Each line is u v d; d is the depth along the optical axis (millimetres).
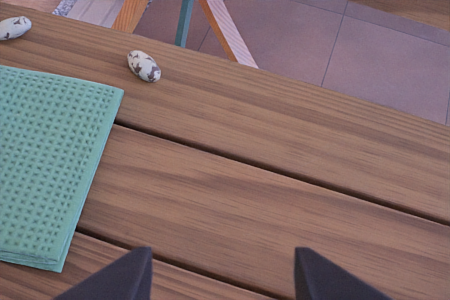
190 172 452
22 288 395
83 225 424
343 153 468
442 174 461
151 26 1601
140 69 487
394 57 1583
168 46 521
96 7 1632
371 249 423
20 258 394
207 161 458
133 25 1467
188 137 469
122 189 441
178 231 425
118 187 442
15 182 426
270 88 500
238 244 421
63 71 500
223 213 434
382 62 1571
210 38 1585
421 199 448
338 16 1658
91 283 104
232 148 465
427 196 450
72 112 466
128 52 515
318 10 1667
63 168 438
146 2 1453
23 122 458
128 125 478
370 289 101
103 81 496
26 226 405
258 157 462
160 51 517
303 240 425
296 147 469
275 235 426
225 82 501
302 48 1582
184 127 474
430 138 480
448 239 430
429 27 1658
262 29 1613
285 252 420
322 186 458
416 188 453
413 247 425
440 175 461
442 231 434
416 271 415
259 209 437
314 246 423
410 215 440
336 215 437
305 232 429
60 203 418
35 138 451
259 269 412
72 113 465
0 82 475
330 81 1523
